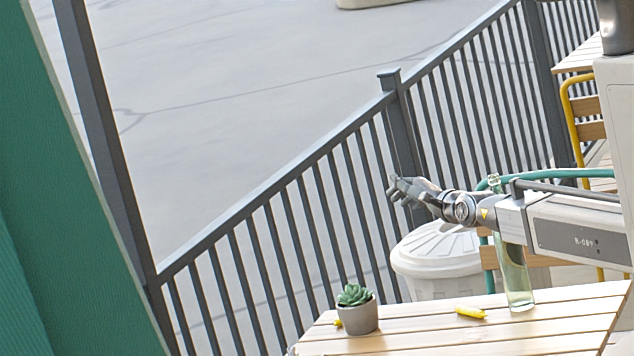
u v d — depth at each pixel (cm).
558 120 621.5
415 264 424.6
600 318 298.4
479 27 547.1
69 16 313.7
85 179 145.7
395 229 462.0
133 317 148.3
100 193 157.9
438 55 507.2
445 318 315.4
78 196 145.0
